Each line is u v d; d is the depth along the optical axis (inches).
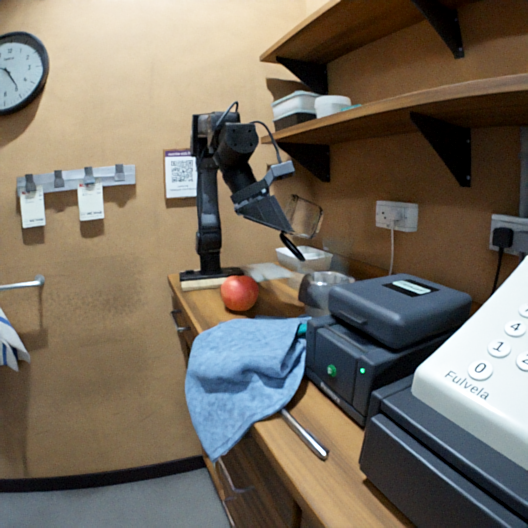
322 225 46.05
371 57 31.08
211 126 23.55
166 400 45.21
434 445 7.70
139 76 34.01
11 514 31.78
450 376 8.86
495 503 5.43
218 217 35.20
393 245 33.66
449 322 14.22
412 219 29.61
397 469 8.51
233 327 21.08
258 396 15.76
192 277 36.00
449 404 8.45
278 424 14.29
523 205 18.78
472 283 24.82
